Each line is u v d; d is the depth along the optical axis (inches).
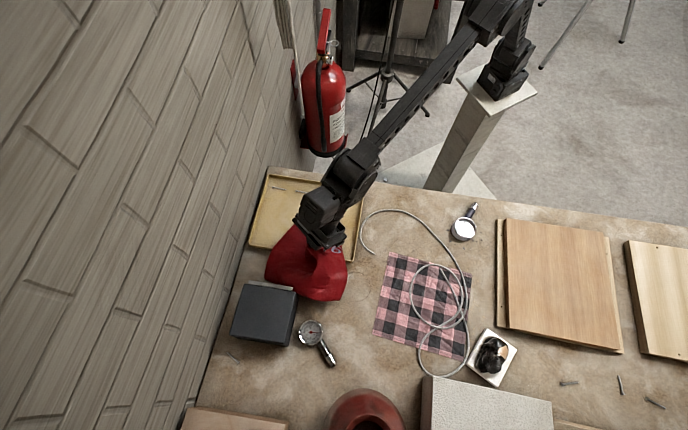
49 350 15.91
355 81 86.72
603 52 90.38
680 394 33.41
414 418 32.10
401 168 76.92
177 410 29.52
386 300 35.85
